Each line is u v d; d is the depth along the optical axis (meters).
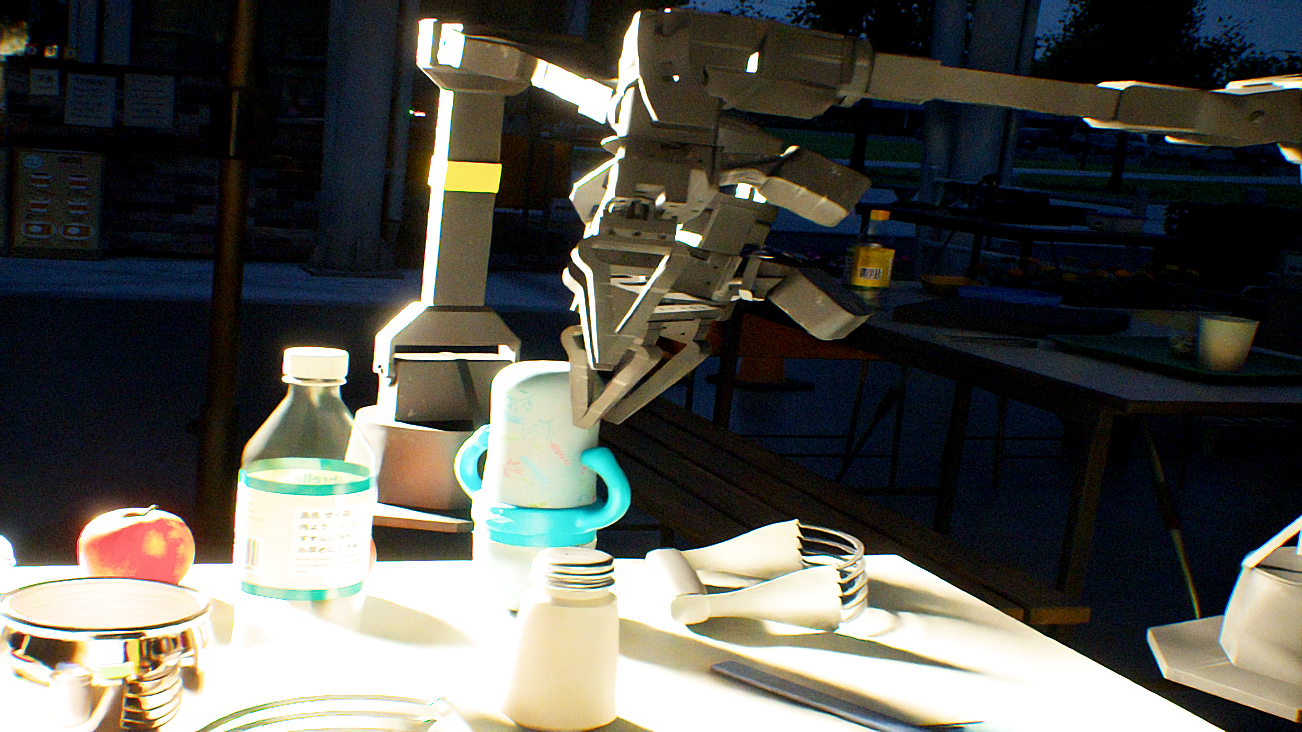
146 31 10.947
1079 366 2.510
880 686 1.006
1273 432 5.466
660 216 0.896
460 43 1.215
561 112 11.188
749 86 0.955
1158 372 2.504
